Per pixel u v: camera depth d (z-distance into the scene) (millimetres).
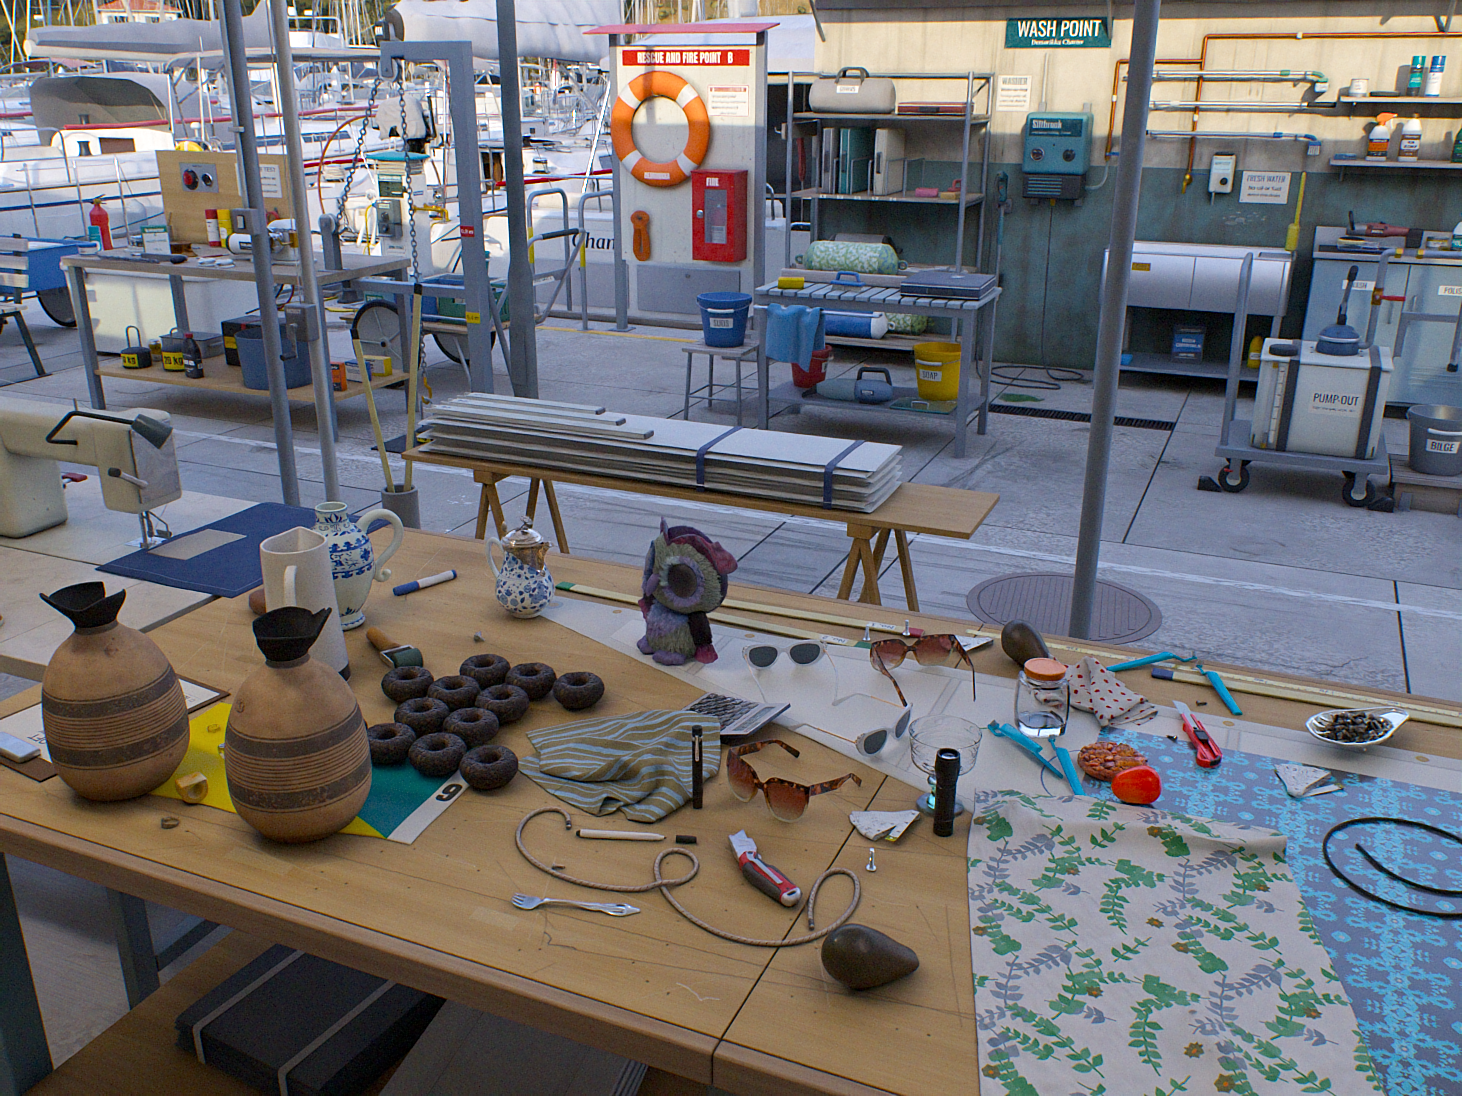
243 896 1552
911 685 2089
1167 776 1817
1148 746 1897
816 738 1919
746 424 6738
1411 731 1948
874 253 6331
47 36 15460
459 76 5704
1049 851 1639
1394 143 6944
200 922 2613
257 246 4444
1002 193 7747
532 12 14971
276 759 1575
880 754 1877
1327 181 7131
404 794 1769
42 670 2159
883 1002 1377
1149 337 7781
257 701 1581
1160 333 7748
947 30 7679
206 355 7181
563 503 5498
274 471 5924
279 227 6372
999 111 7709
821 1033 1333
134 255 6753
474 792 1776
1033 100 7612
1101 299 7313
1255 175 7262
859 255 6357
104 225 8185
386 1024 2081
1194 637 4212
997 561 4861
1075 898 1544
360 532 2254
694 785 1722
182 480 5788
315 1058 2009
